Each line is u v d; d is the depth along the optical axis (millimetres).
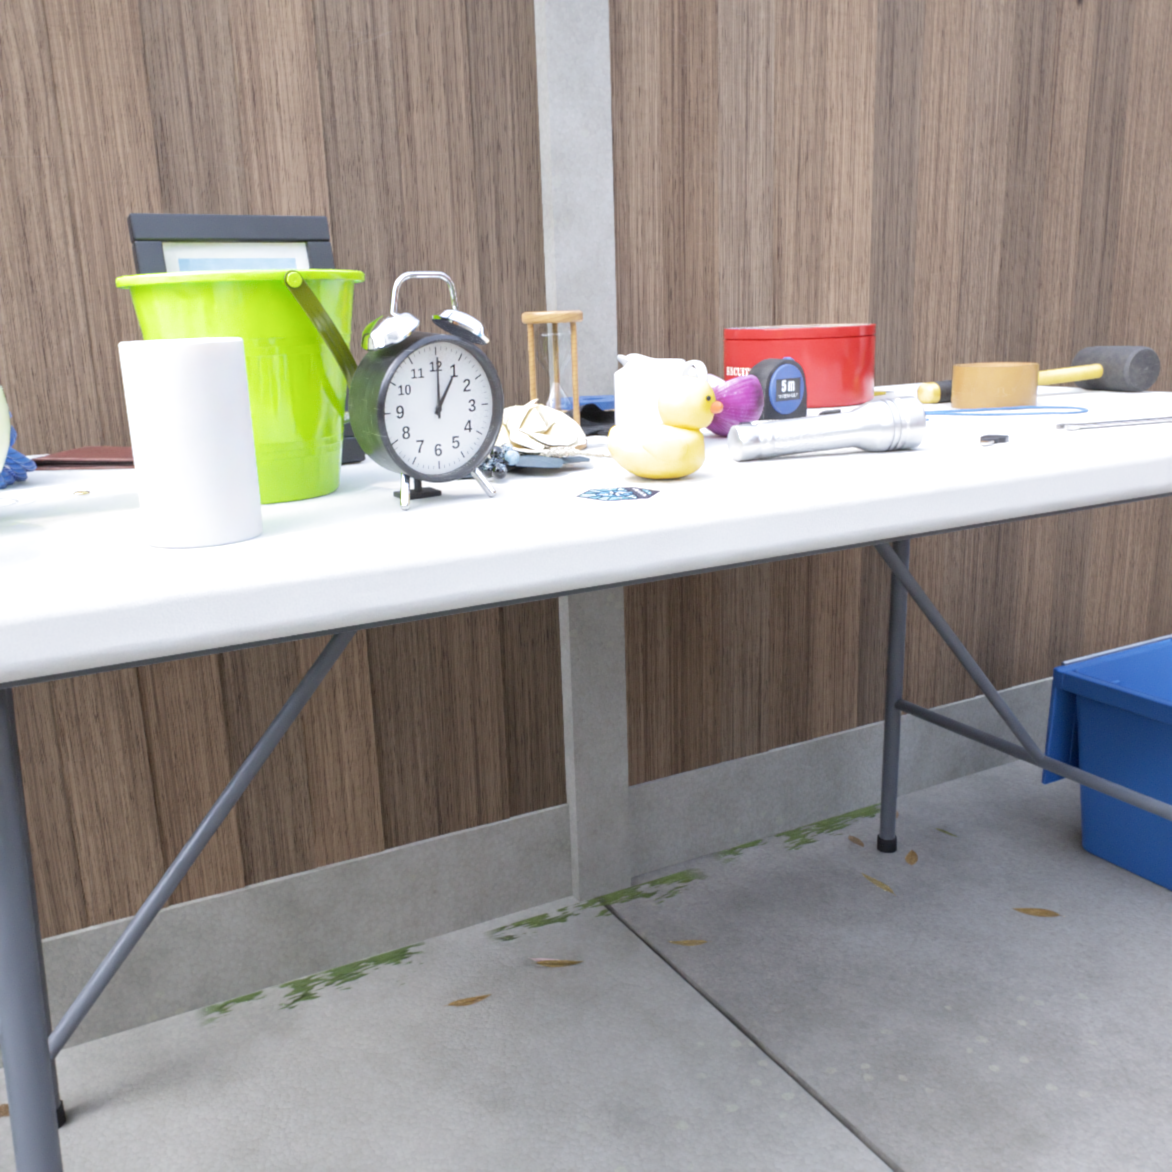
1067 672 1699
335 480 814
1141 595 2207
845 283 1705
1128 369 1373
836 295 1702
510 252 1439
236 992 1460
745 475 830
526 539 656
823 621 1825
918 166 1725
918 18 1668
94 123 1188
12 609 533
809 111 1610
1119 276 1990
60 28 1157
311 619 603
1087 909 1597
